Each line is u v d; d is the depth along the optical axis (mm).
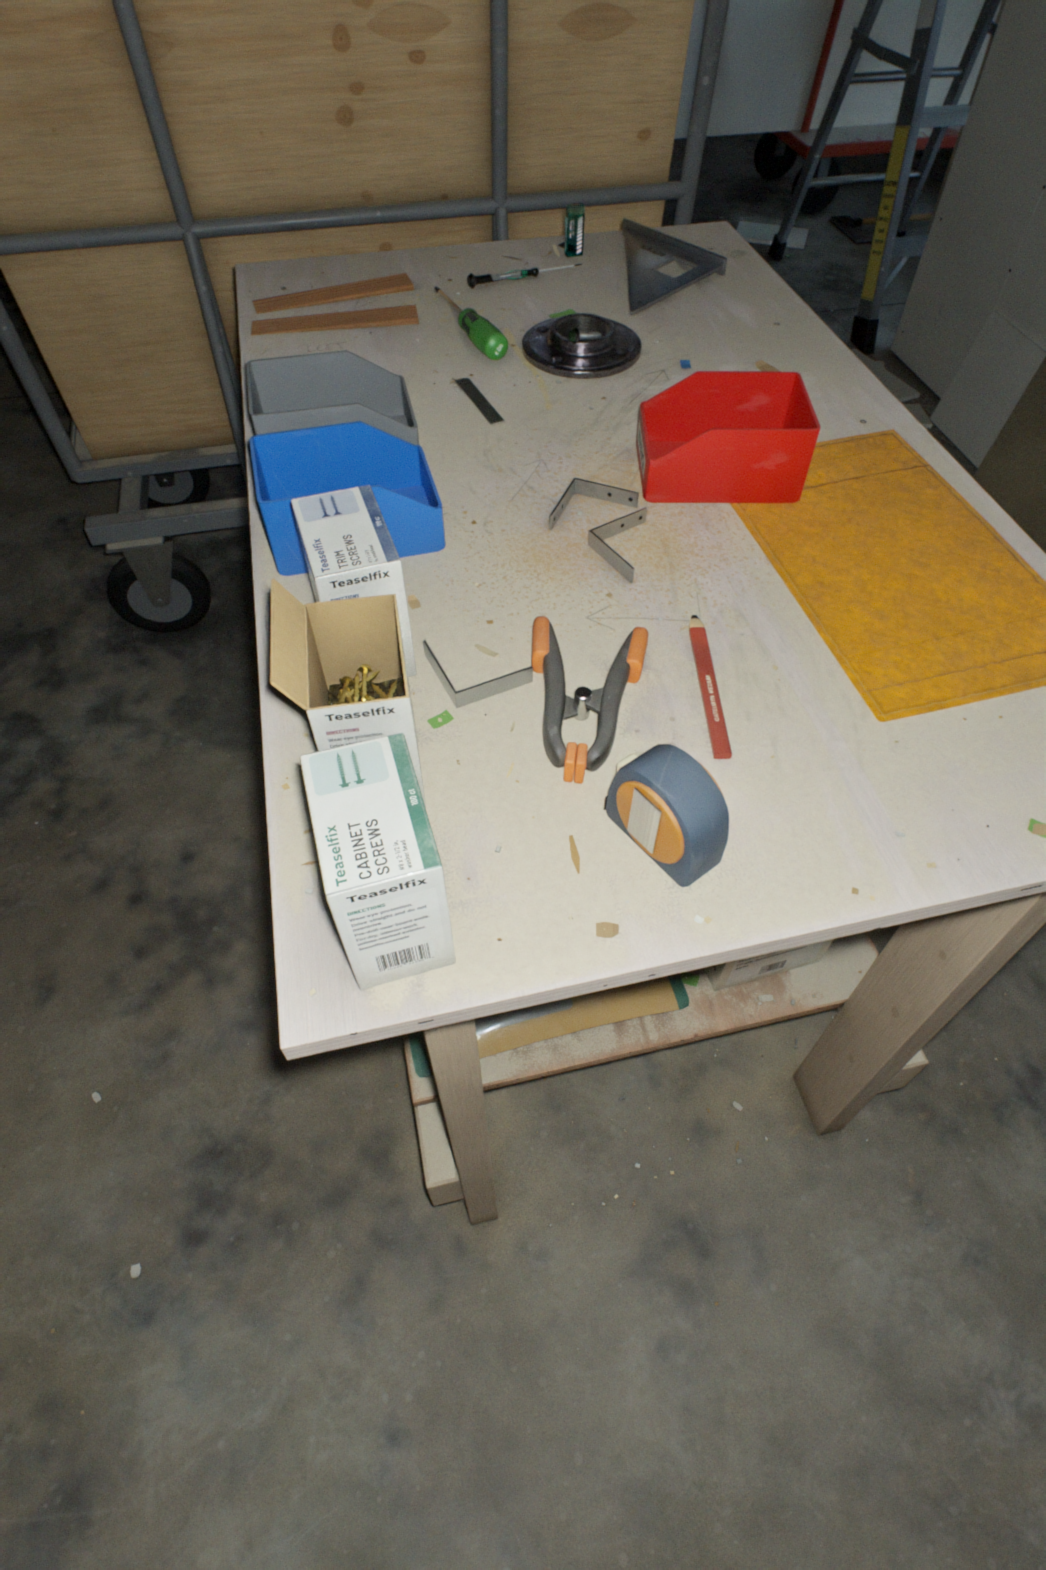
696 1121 1247
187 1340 1079
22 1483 993
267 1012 1344
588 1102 1262
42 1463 1004
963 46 3098
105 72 1242
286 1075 1284
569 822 593
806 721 652
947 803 606
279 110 1326
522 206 1495
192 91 1283
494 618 721
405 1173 1201
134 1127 1236
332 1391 1048
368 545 600
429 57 1314
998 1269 1133
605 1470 1004
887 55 2377
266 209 1435
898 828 592
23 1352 1070
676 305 1083
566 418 916
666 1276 1126
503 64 1320
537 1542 964
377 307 1073
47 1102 1257
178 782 1621
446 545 781
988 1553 961
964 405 2313
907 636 707
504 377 968
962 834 589
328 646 593
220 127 1327
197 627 1884
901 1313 1102
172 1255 1137
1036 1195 1189
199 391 1670
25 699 1749
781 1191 1190
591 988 531
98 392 1627
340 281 1119
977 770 624
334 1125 1240
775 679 679
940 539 787
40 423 2390
